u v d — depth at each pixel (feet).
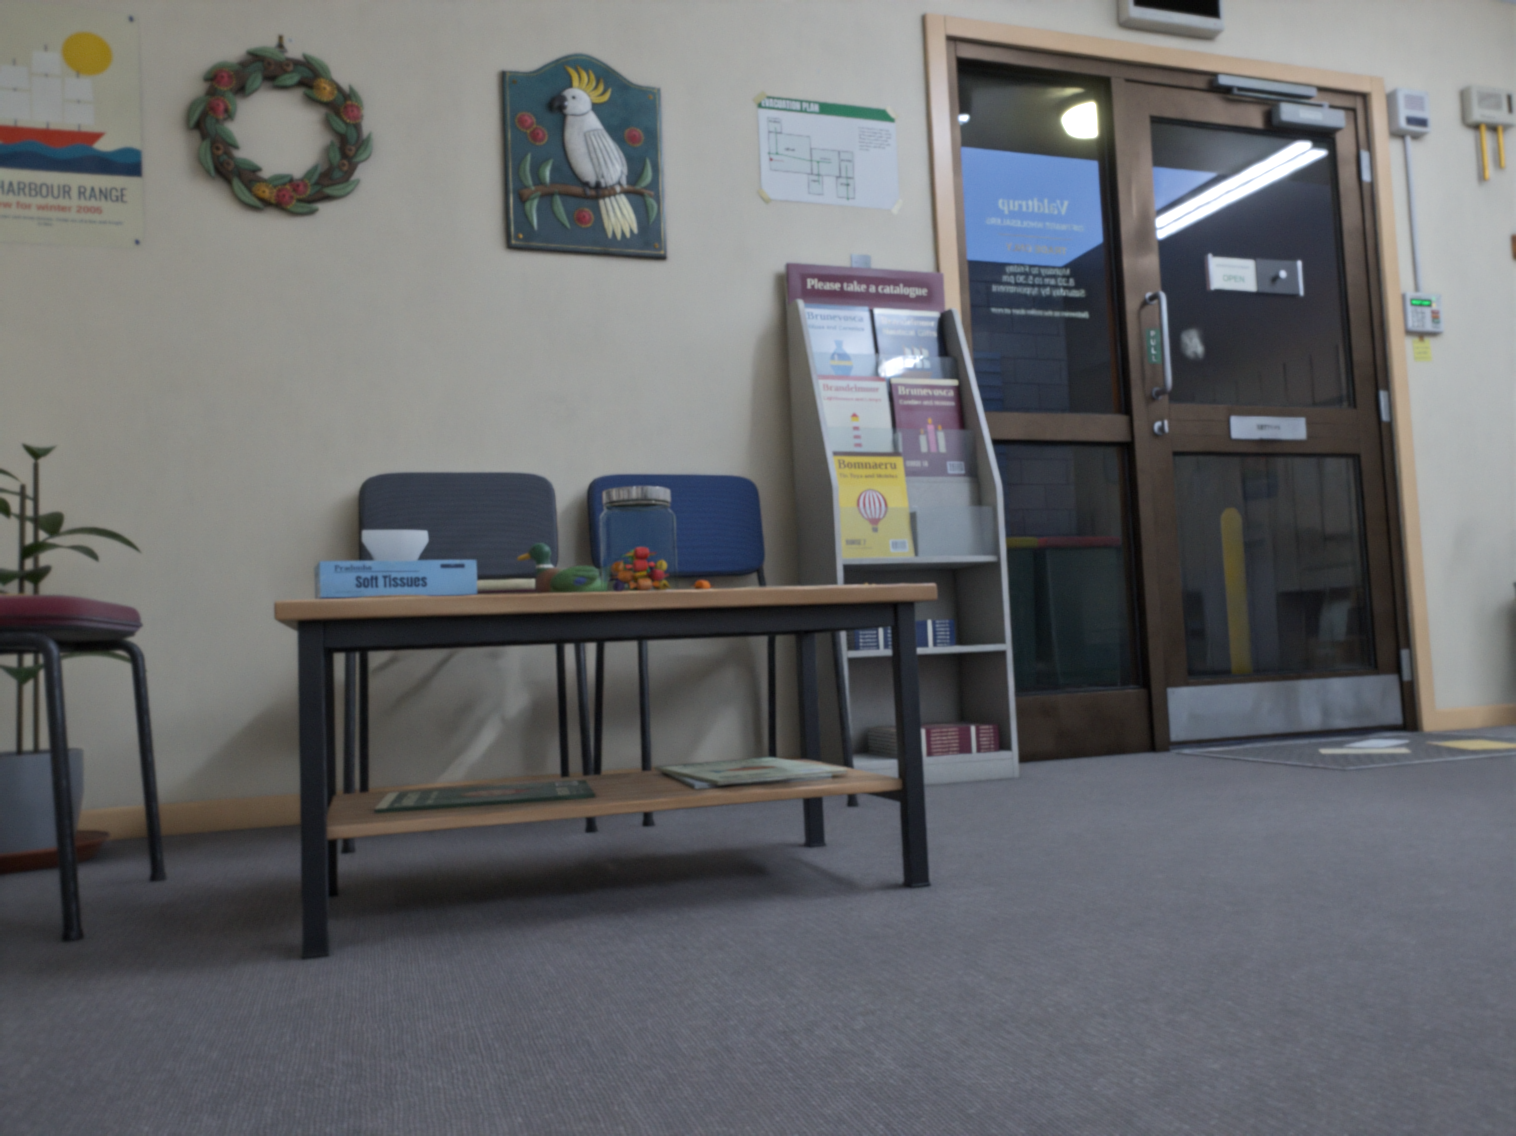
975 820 7.699
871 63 11.274
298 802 9.114
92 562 8.842
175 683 8.952
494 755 9.650
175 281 9.180
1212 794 8.454
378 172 9.734
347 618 4.845
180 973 4.626
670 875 6.229
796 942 4.665
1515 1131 2.658
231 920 5.593
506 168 10.025
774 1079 3.175
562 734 9.468
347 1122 3.012
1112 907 5.031
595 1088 3.169
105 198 9.066
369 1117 3.039
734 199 10.715
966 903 5.233
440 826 5.007
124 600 8.889
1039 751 11.323
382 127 9.774
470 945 4.864
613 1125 2.911
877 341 10.833
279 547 9.261
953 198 11.366
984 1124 2.817
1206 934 4.511
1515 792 7.913
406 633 5.001
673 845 7.225
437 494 9.381
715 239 10.626
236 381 9.260
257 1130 2.988
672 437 10.348
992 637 10.337
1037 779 9.852
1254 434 12.381
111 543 8.892
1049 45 11.856
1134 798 8.422
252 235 9.385
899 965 4.259
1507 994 3.634
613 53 10.462
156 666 8.921
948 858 6.363
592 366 10.172
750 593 5.391
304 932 4.763
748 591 5.388
